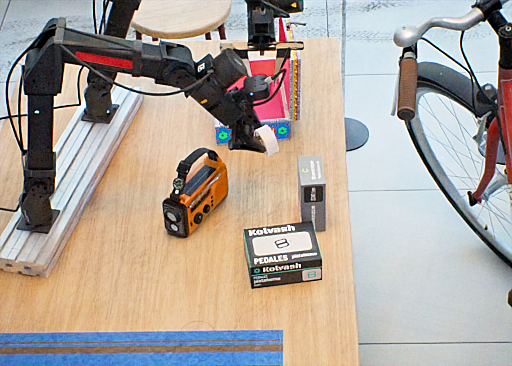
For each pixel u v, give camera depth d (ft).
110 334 6.860
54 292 7.172
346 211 7.645
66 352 6.763
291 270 7.059
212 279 7.202
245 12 13.437
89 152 8.040
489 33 12.877
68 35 6.594
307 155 8.123
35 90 6.660
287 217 7.623
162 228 7.591
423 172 11.052
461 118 11.686
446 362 9.204
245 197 7.799
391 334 9.463
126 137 8.372
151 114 8.578
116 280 7.231
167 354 6.718
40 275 7.266
